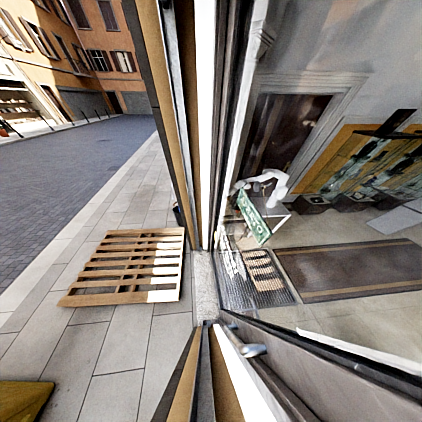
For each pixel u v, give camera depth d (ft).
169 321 4.329
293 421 0.604
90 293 4.925
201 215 3.917
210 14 1.192
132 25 1.202
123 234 7.006
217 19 1.146
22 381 3.352
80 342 3.933
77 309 4.547
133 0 1.105
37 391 3.020
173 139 2.056
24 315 4.405
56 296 4.838
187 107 1.738
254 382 1.096
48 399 3.183
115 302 4.421
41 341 3.939
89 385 3.345
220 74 1.401
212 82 1.520
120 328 4.183
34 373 3.481
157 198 9.708
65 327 4.186
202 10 1.172
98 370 3.531
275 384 0.802
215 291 5.024
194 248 6.203
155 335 4.068
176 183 2.803
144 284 5.185
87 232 7.167
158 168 13.943
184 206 3.483
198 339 2.695
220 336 2.735
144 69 1.429
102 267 5.689
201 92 1.627
